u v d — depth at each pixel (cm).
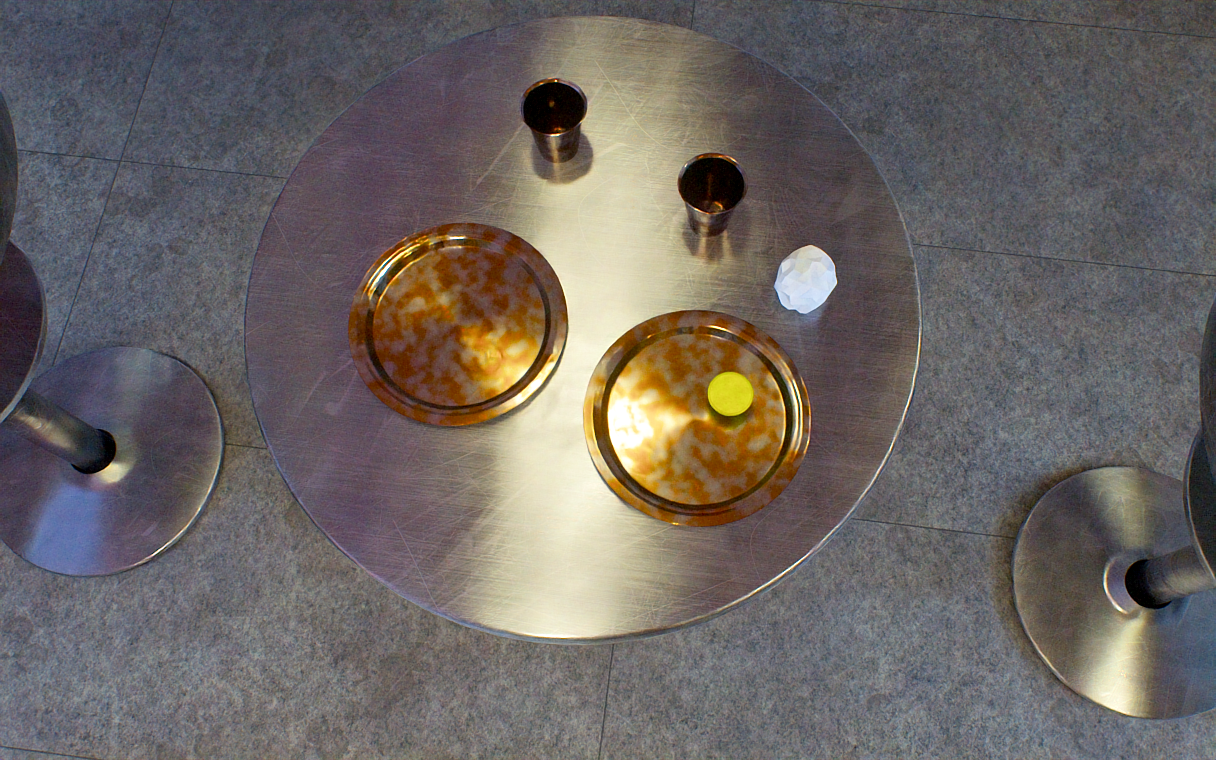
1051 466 204.9
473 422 103.2
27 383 146.7
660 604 98.1
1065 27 239.7
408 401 104.1
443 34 241.2
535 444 103.5
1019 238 221.7
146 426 206.1
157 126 233.7
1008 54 237.4
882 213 111.7
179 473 203.5
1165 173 226.6
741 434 103.5
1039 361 212.3
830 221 111.5
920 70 236.3
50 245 224.0
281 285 109.7
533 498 101.7
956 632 194.4
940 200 225.0
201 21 243.2
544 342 106.7
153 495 201.8
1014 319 215.5
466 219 112.1
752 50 238.6
